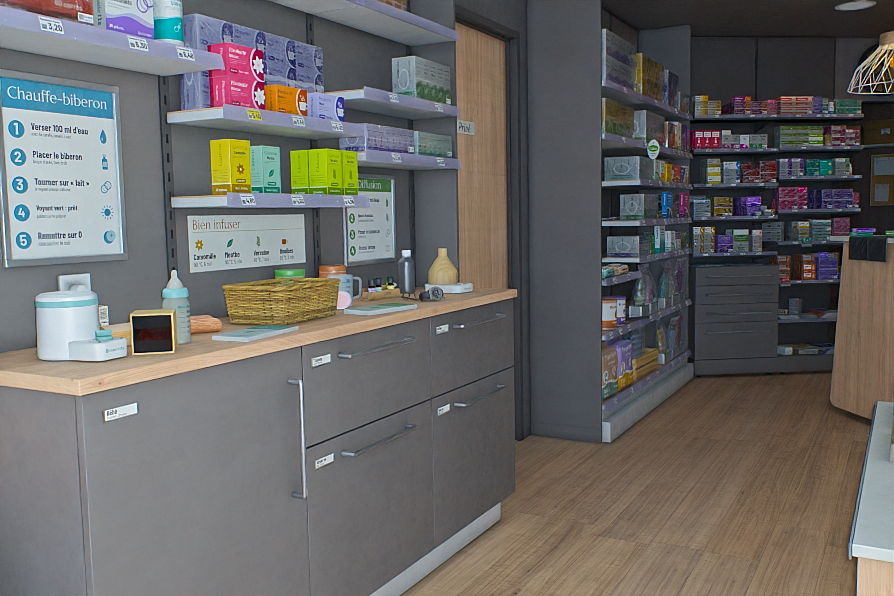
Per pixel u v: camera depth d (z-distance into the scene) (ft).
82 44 5.824
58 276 6.338
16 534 5.359
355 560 7.467
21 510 5.310
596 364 14.023
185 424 5.655
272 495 6.457
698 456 13.265
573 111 13.813
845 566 9.088
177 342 6.029
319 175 8.231
